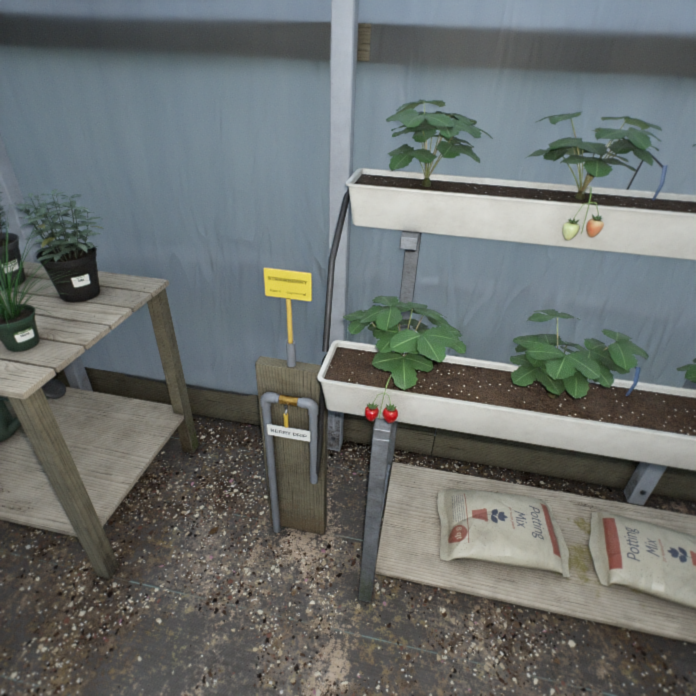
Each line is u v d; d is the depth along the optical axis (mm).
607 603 1288
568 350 966
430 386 995
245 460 1878
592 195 1015
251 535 1591
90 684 1208
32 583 1425
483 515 1430
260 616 1367
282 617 1366
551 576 1349
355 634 1334
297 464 1423
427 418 998
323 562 1517
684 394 1003
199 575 1465
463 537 1389
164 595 1409
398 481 1627
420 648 1309
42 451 1127
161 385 2030
